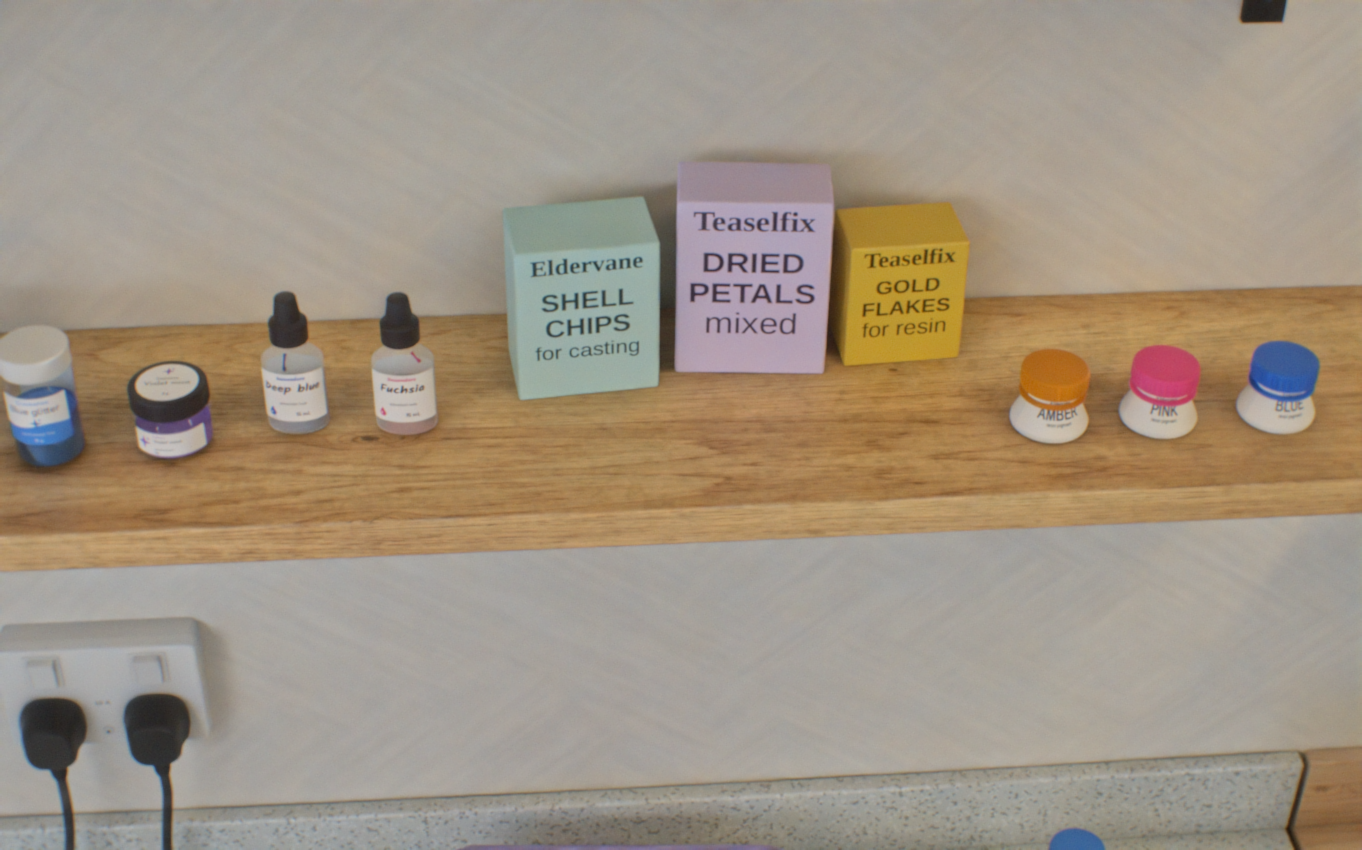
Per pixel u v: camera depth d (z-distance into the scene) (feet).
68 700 3.954
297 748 4.207
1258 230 3.671
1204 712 4.376
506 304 3.625
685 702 4.224
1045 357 3.356
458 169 3.461
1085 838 3.917
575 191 3.505
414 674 4.115
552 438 3.344
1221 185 3.609
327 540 3.183
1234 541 4.099
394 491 3.229
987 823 4.440
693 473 3.278
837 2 3.342
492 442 3.333
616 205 3.383
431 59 3.338
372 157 3.433
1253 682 4.336
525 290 3.298
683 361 3.480
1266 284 3.741
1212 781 4.427
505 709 4.192
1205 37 3.436
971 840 4.467
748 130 3.466
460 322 3.603
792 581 4.058
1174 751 4.438
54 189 3.414
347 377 3.468
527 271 3.278
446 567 3.961
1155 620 4.206
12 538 3.129
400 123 3.401
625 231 3.319
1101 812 4.452
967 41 3.403
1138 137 3.538
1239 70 3.478
